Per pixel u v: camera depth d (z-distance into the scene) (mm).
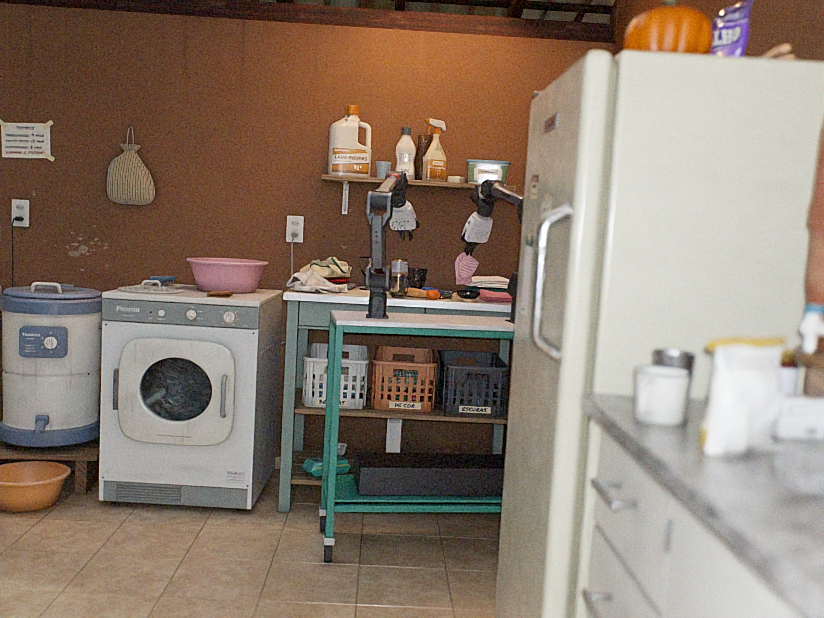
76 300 3369
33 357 3332
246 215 3751
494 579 2800
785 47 1528
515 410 2055
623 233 1534
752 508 901
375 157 3736
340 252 3778
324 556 2860
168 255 3763
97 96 3682
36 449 3423
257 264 3428
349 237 3772
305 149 3726
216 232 3756
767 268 1546
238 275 3402
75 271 3761
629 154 1519
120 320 3192
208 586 2625
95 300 3450
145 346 3166
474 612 2550
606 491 1319
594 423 1572
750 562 811
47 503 3217
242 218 3752
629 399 1470
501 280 3548
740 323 1556
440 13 3736
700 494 944
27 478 3378
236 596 2567
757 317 1556
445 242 3783
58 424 3392
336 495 2890
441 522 3311
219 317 3183
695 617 1032
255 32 3667
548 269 1740
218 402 3182
